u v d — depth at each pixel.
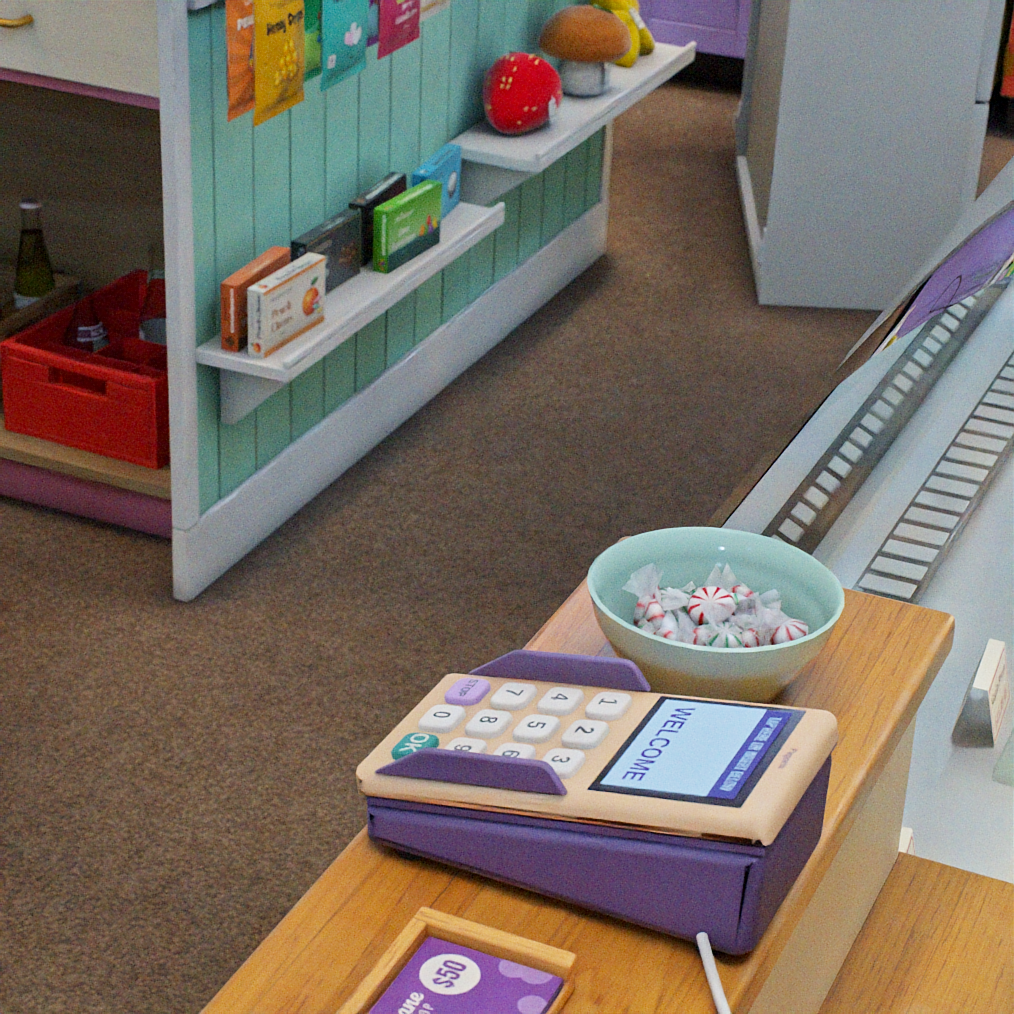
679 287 4.257
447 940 0.831
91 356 3.368
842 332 4.097
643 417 3.754
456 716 0.901
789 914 0.877
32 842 2.673
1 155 3.828
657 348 4.005
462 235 3.409
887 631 1.059
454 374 3.847
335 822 2.728
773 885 0.838
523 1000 0.801
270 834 2.702
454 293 3.792
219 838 2.692
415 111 3.501
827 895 0.990
